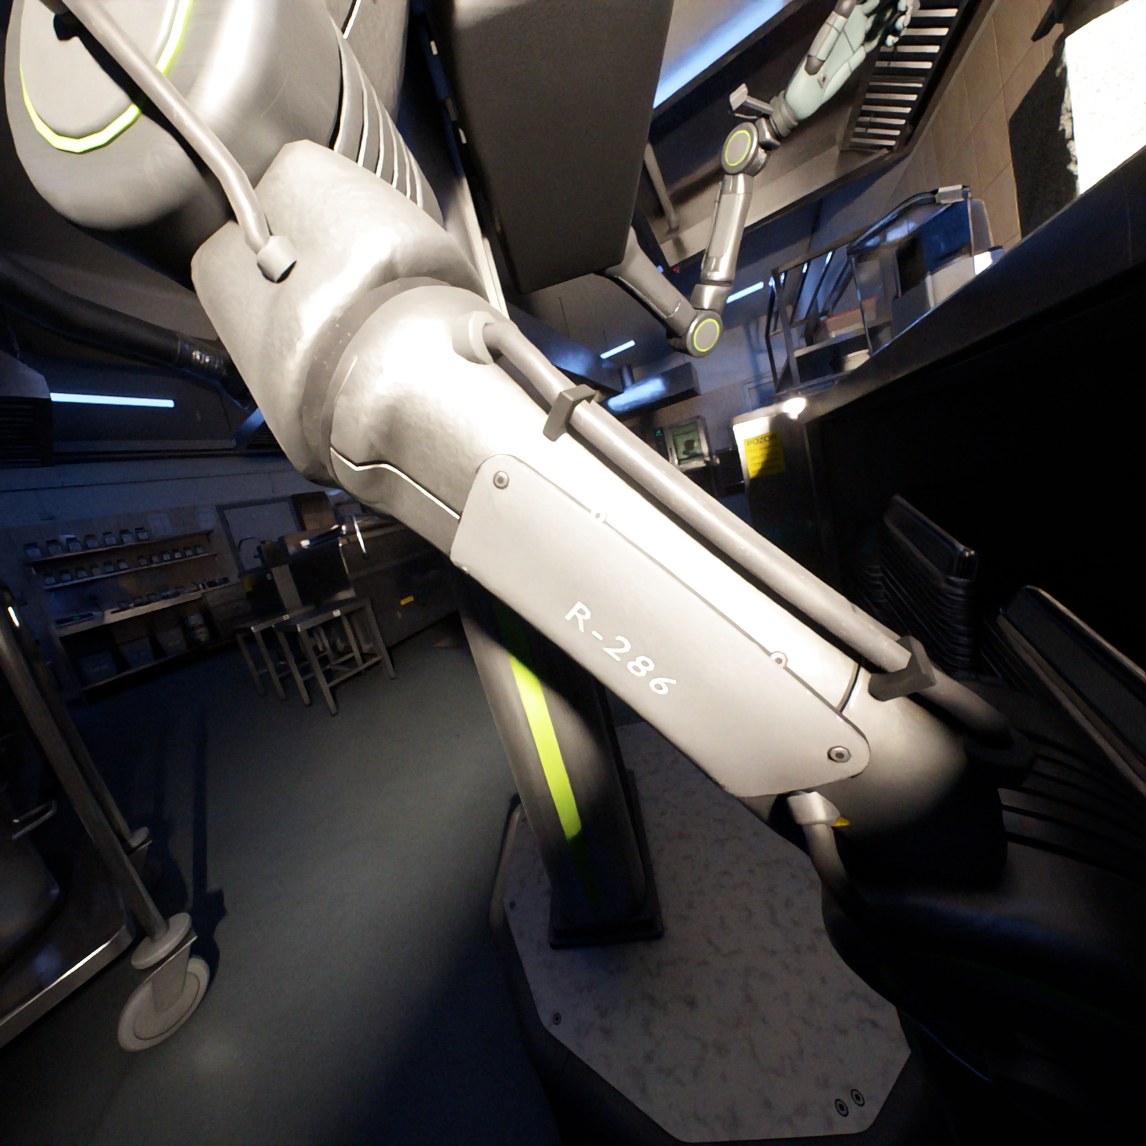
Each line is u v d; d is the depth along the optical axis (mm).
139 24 71
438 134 301
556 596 89
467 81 248
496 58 238
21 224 1727
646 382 6653
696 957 349
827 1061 261
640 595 77
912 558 557
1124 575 307
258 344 89
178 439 4784
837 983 302
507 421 80
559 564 83
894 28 463
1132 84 179
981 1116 97
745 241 3773
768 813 88
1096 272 140
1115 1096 57
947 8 1153
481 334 78
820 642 73
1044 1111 58
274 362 86
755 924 363
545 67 251
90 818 543
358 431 83
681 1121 252
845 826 76
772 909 371
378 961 626
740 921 369
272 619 2148
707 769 93
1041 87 207
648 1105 264
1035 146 220
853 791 71
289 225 85
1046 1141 90
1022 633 346
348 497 6708
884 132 1671
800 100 545
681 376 6278
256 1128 445
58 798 1556
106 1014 623
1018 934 58
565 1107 299
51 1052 577
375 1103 448
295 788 1226
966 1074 94
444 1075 462
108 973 701
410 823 950
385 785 1134
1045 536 412
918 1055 111
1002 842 63
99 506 4080
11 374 1682
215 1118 461
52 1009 649
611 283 4020
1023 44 1044
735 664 74
